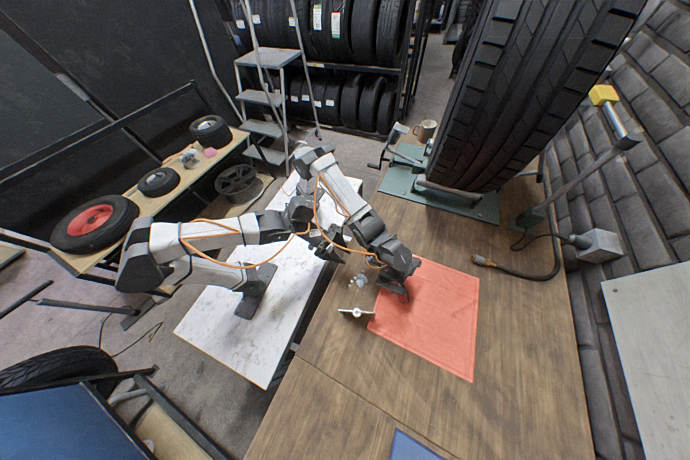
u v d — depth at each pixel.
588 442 0.411
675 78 0.502
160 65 1.407
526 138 0.365
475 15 4.165
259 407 1.135
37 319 1.520
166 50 1.411
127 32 1.224
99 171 1.299
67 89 1.095
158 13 1.319
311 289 0.677
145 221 0.349
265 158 1.988
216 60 1.723
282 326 0.618
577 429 0.423
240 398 1.164
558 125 0.331
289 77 2.485
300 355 0.534
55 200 1.175
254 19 1.919
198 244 0.378
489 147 0.397
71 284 1.670
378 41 1.632
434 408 0.457
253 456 0.434
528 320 0.543
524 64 0.311
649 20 0.632
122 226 1.130
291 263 0.738
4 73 0.928
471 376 0.484
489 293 0.589
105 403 0.888
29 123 1.024
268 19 1.872
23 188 1.066
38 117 1.042
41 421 0.707
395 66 1.830
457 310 0.569
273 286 0.693
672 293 0.368
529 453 0.409
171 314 1.469
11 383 0.865
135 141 1.483
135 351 1.346
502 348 0.512
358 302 0.601
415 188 0.837
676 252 0.395
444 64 3.767
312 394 0.487
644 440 0.342
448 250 0.677
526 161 0.391
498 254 0.656
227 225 0.405
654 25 0.609
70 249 1.029
